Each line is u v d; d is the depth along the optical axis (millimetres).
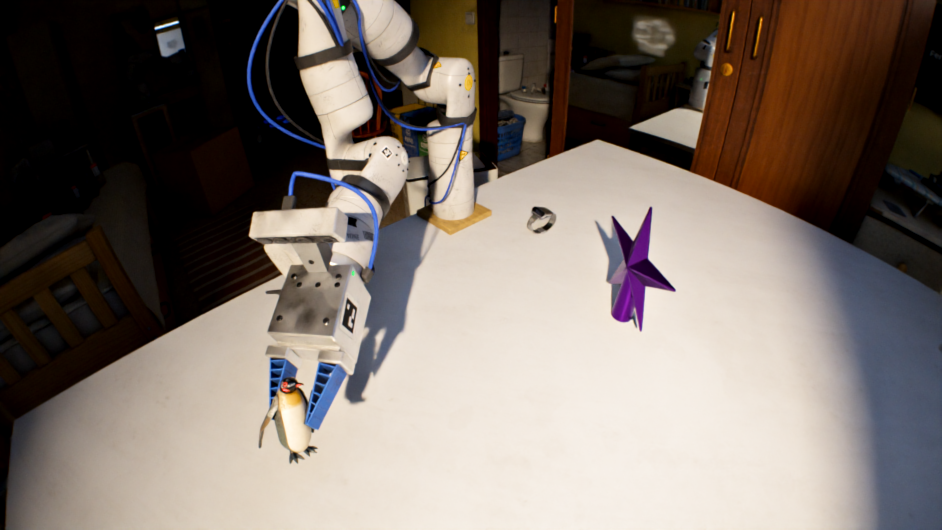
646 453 422
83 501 333
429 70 652
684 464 404
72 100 2411
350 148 485
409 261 748
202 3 3149
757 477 372
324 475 414
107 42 2687
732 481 375
